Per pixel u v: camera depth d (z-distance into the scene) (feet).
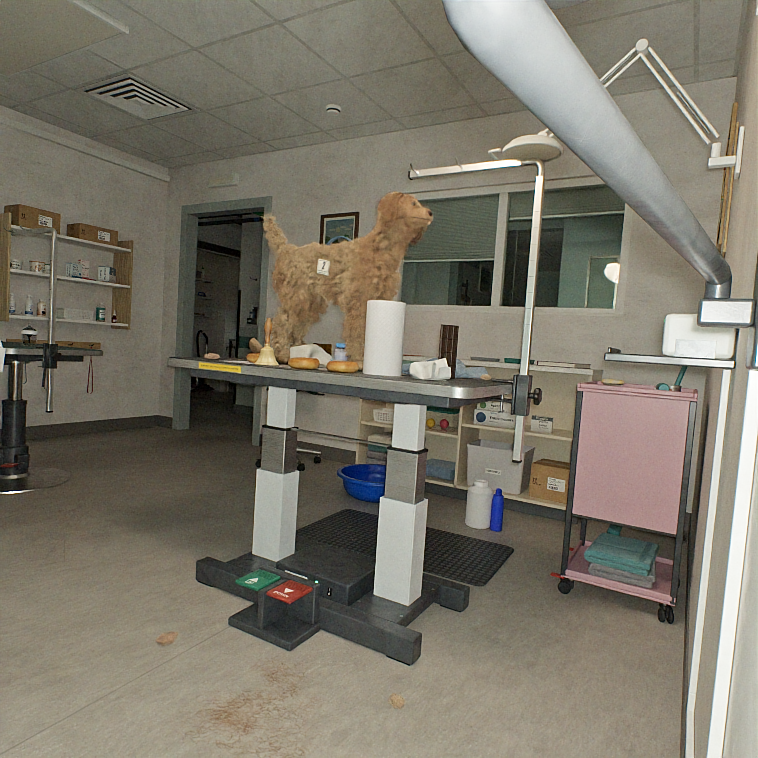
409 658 5.194
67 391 14.921
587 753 4.206
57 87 11.777
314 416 14.342
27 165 13.548
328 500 10.507
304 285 6.431
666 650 5.804
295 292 6.398
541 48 0.492
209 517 9.071
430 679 5.017
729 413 3.003
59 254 14.410
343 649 5.415
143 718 4.265
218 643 5.374
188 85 11.268
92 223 15.106
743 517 1.690
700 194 9.820
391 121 12.391
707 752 1.757
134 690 4.589
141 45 9.811
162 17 8.895
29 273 13.048
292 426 6.892
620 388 6.581
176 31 9.280
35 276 13.578
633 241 10.391
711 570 3.146
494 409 10.906
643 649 5.793
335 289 6.240
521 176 11.448
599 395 6.725
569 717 4.614
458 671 5.172
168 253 17.123
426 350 12.650
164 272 17.238
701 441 8.182
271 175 14.918
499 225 11.834
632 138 0.720
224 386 29.642
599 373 10.302
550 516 10.259
